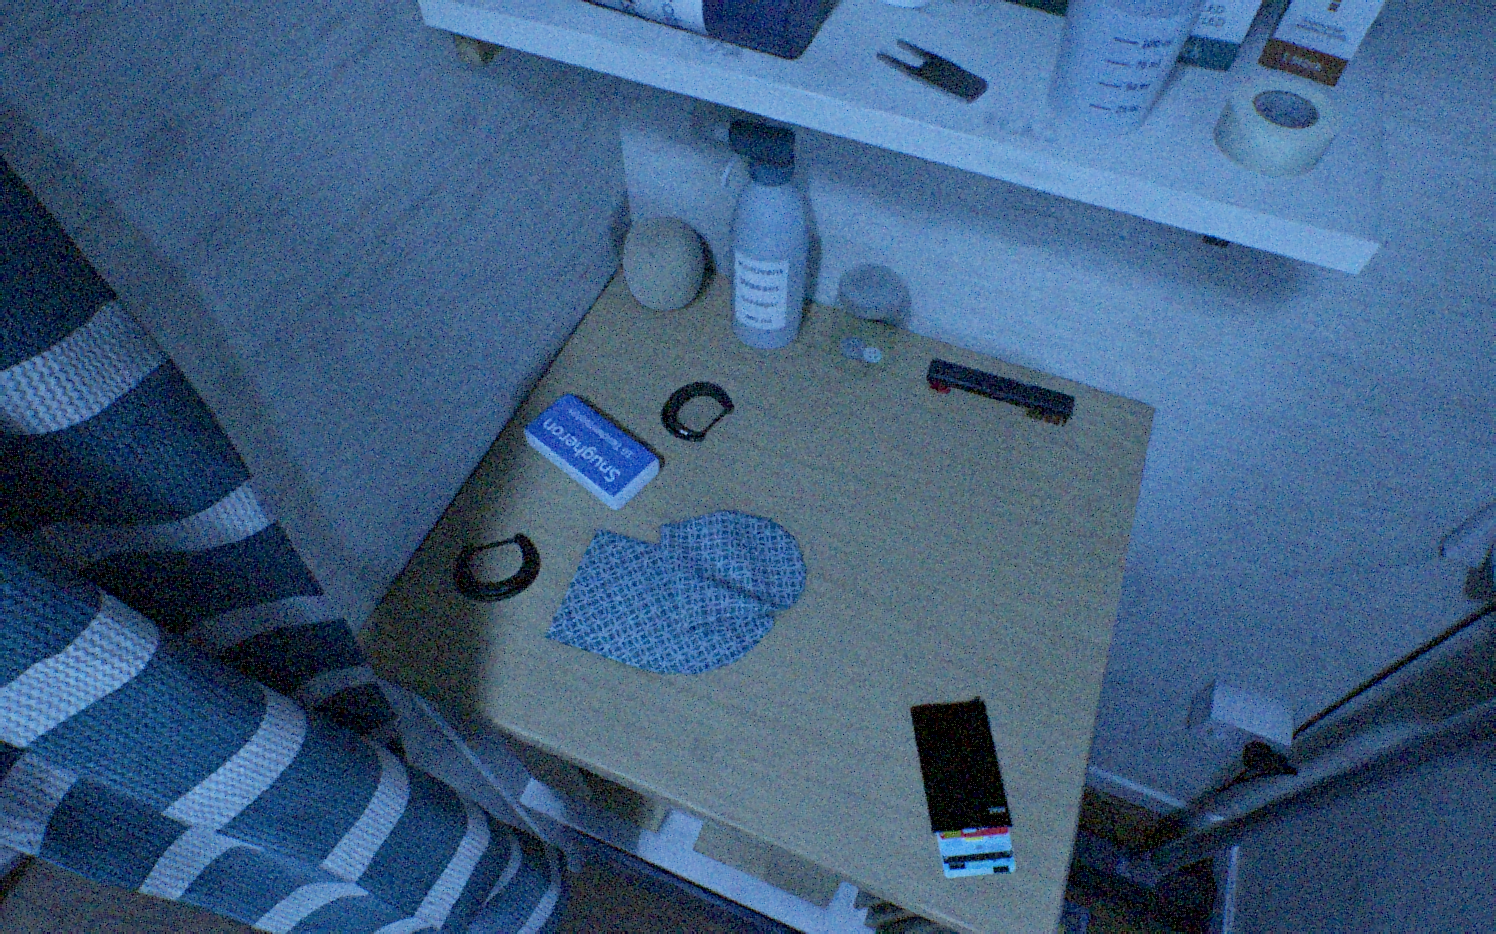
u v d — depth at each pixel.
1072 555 0.705
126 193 0.381
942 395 0.793
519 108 0.631
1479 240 0.577
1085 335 0.764
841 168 0.725
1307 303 0.660
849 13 0.495
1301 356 0.697
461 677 0.636
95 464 0.341
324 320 0.518
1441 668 0.929
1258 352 0.710
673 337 0.824
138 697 0.351
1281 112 0.438
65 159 0.353
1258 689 1.094
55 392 0.314
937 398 0.791
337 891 0.534
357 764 0.466
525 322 0.739
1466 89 0.514
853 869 0.572
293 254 0.479
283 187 0.458
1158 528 0.927
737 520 0.705
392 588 0.674
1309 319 0.669
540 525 0.708
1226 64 0.469
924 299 0.803
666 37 0.477
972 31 0.488
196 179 0.410
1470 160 0.542
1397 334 0.651
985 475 0.746
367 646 0.648
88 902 1.369
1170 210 0.425
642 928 1.369
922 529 0.715
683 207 0.828
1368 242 0.401
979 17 0.497
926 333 0.835
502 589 0.670
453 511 0.713
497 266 0.671
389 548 0.659
